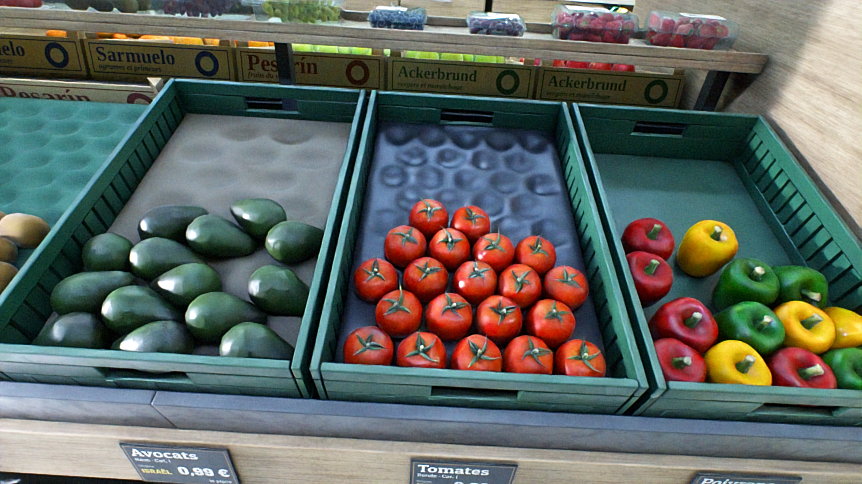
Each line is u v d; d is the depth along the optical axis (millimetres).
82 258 645
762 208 895
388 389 554
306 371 560
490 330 598
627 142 975
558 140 930
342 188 723
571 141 835
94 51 1207
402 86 1234
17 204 732
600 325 657
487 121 1222
